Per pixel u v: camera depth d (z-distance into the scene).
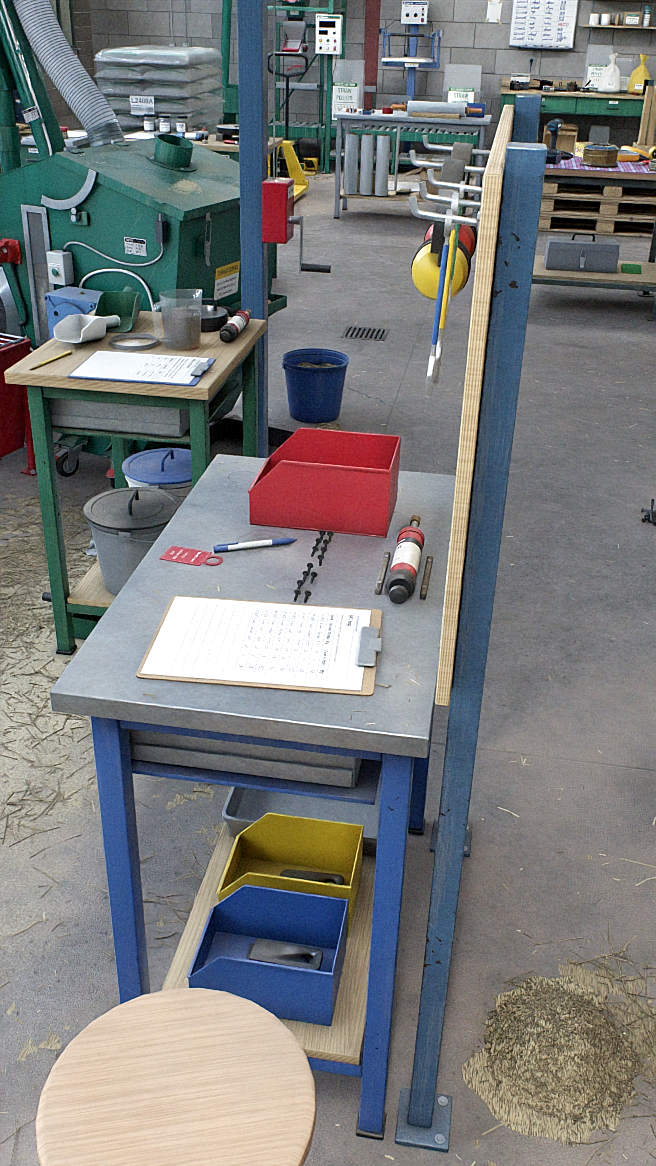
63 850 2.326
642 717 2.827
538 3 11.359
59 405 2.704
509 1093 1.830
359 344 5.834
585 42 11.503
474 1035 1.939
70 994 1.992
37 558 3.519
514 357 1.120
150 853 2.326
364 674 1.424
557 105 11.243
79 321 2.850
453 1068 1.877
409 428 4.702
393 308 6.545
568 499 4.071
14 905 2.182
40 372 2.587
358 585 1.647
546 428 4.752
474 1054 1.902
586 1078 1.810
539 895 2.249
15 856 2.306
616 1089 1.839
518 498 4.066
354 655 1.463
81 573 3.436
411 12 11.332
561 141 11.758
